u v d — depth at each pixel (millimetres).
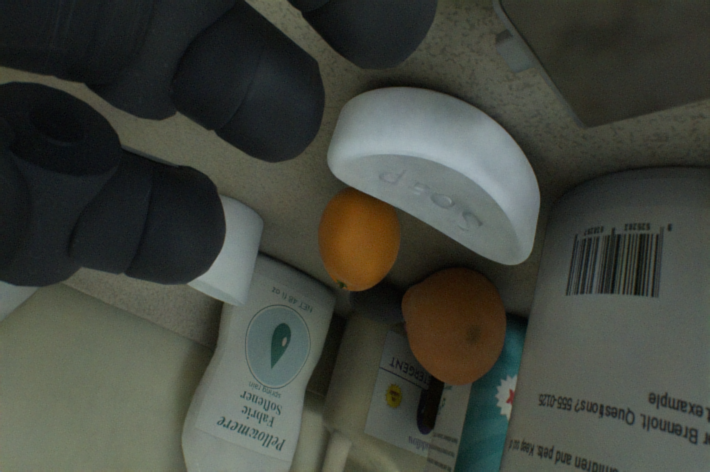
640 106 106
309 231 380
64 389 483
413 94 171
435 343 292
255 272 486
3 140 63
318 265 463
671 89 99
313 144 250
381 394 515
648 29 89
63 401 482
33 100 72
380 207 248
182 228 81
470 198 179
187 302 543
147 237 78
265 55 76
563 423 156
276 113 78
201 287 409
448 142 167
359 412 509
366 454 523
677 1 83
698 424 133
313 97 82
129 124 320
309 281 507
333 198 260
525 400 179
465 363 294
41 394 472
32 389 468
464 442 355
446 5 142
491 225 186
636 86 102
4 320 459
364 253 242
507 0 96
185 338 558
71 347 490
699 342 140
